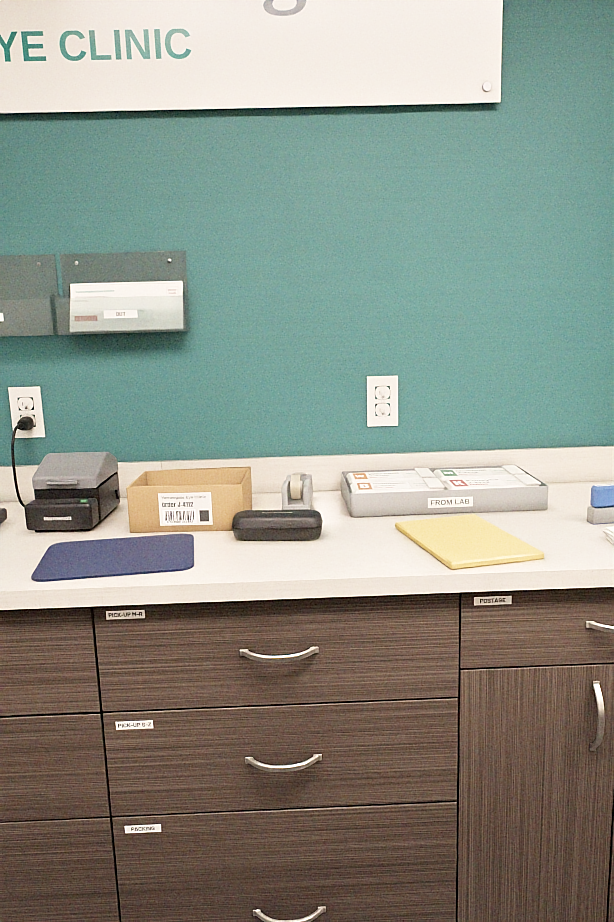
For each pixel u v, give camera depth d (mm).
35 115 1567
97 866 1267
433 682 1219
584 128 1606
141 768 1233
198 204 1612
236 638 1193
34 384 1677
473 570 1176
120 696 1207
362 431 1721
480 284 1664
